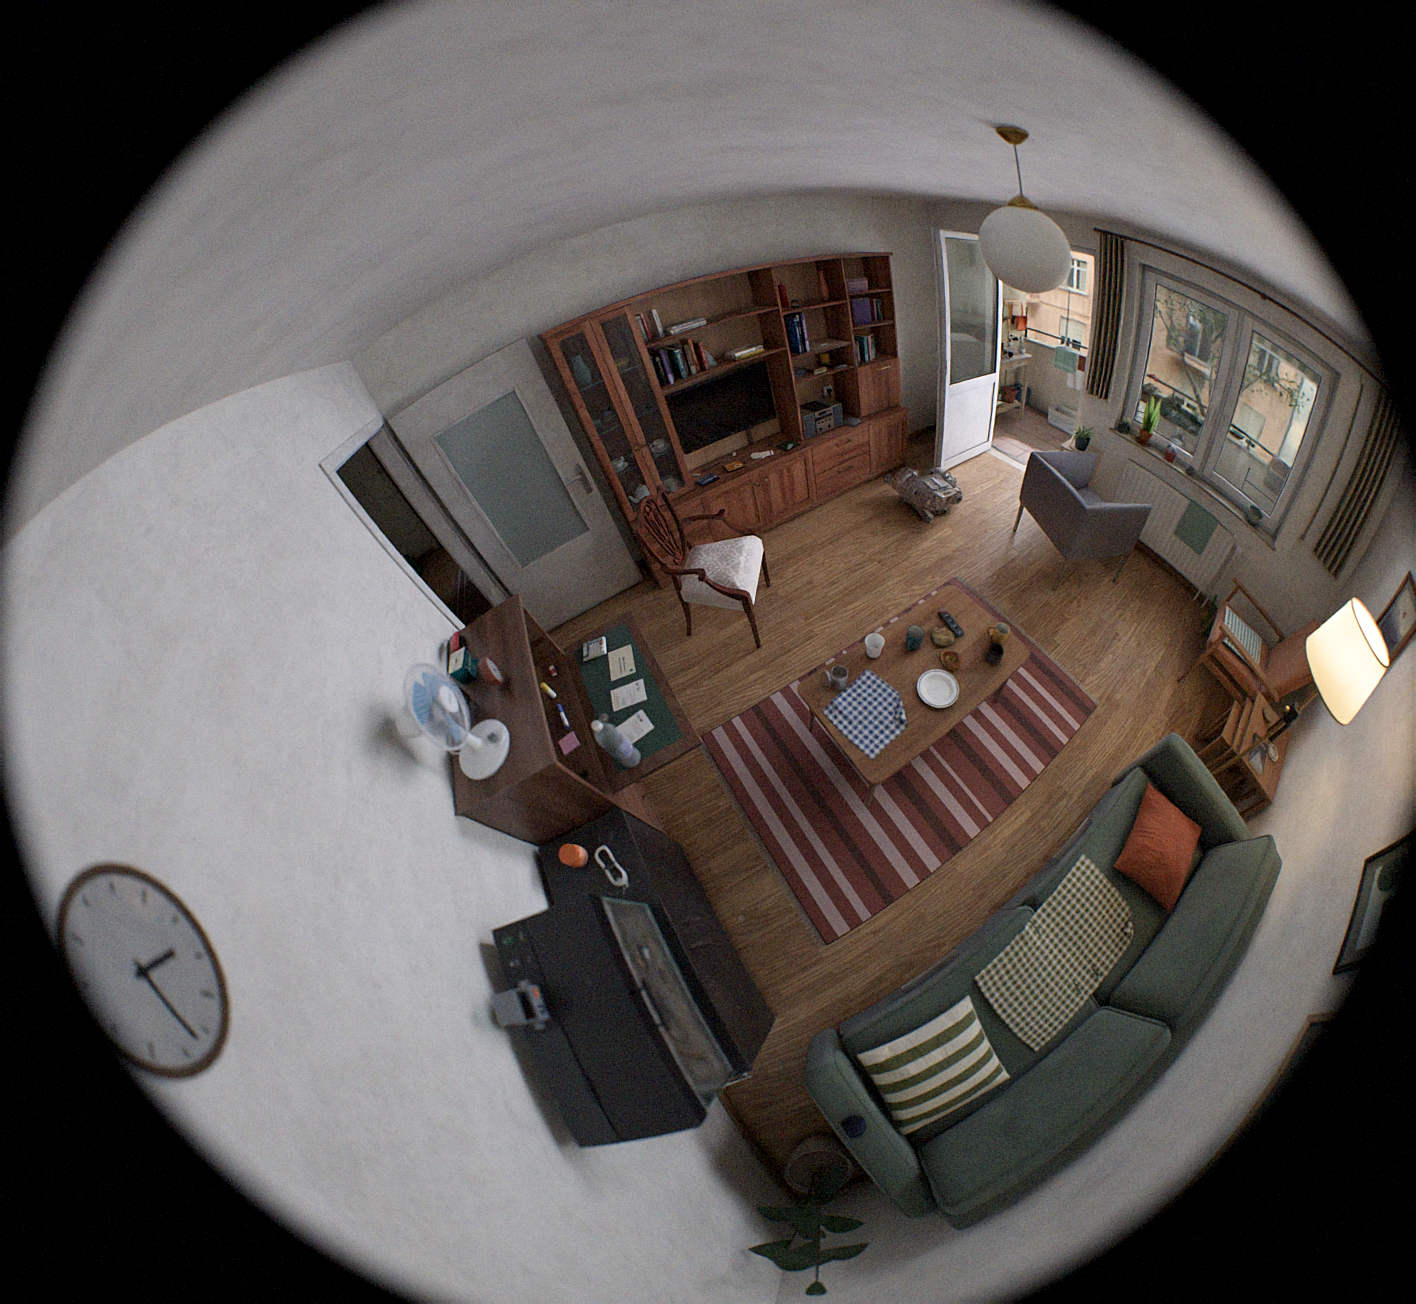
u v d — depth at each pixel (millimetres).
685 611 2558
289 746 559
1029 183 680
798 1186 594
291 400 818
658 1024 627
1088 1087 326
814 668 2376
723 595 2281
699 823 1990
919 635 1744
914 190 1392
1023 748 1729
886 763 1489
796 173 1075
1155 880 759
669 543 2371
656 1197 387
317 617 812
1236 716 942
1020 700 1884
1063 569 2060
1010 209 489
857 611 2553
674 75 221
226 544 495
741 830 1917
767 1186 633
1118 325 1300
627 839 1311
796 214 1802
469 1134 292
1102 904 872
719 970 1177
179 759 260
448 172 315
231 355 327
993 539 2627
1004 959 919
